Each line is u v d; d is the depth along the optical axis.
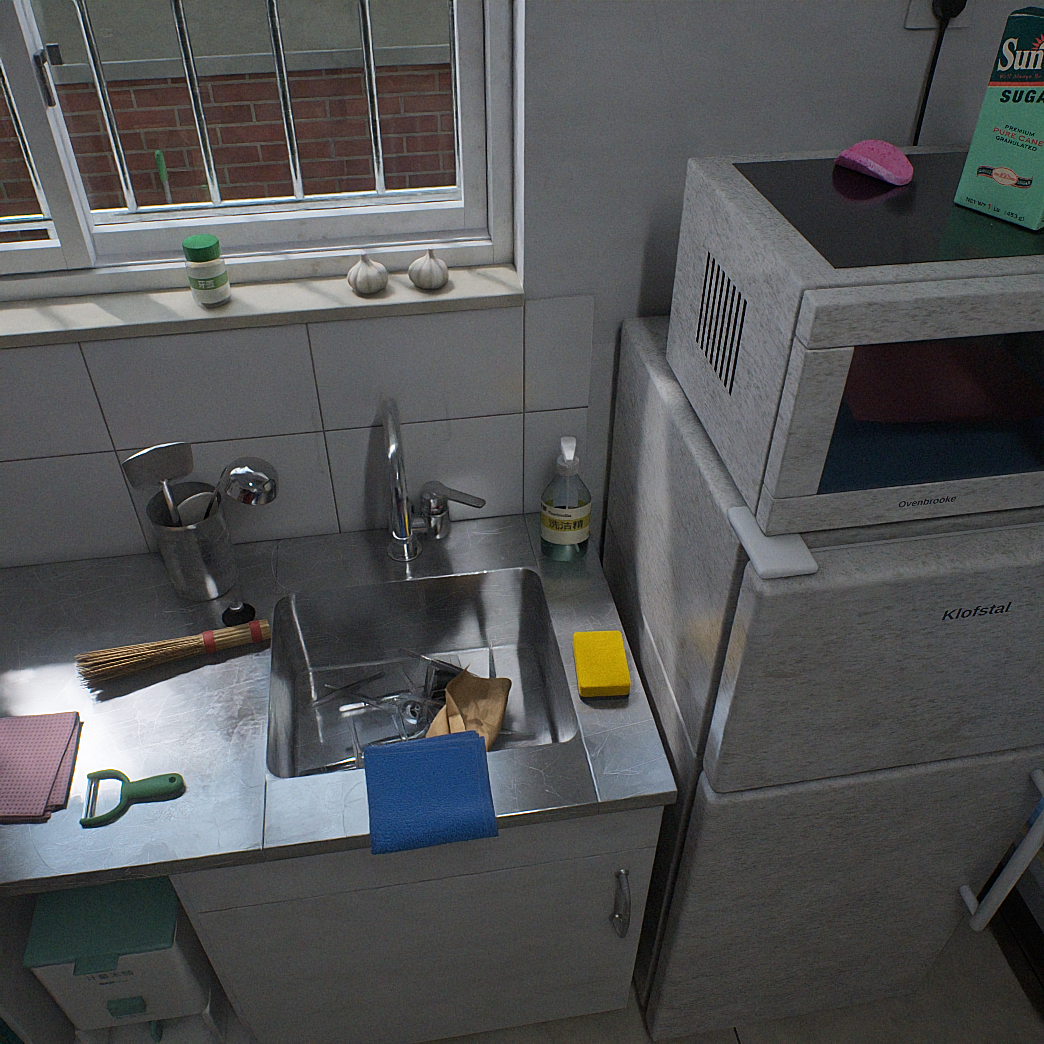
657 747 1.178
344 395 1.337
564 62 1.101
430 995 1.452
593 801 1.119
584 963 1.465
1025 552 0.930
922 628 0.968
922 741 1.111
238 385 1.299
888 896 1.376
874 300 0.764
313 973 1.345
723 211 0.936
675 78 1.133
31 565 1.442
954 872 1.360
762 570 0.889
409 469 1.440
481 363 1.339
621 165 1.193
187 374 1.276
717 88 1.148
